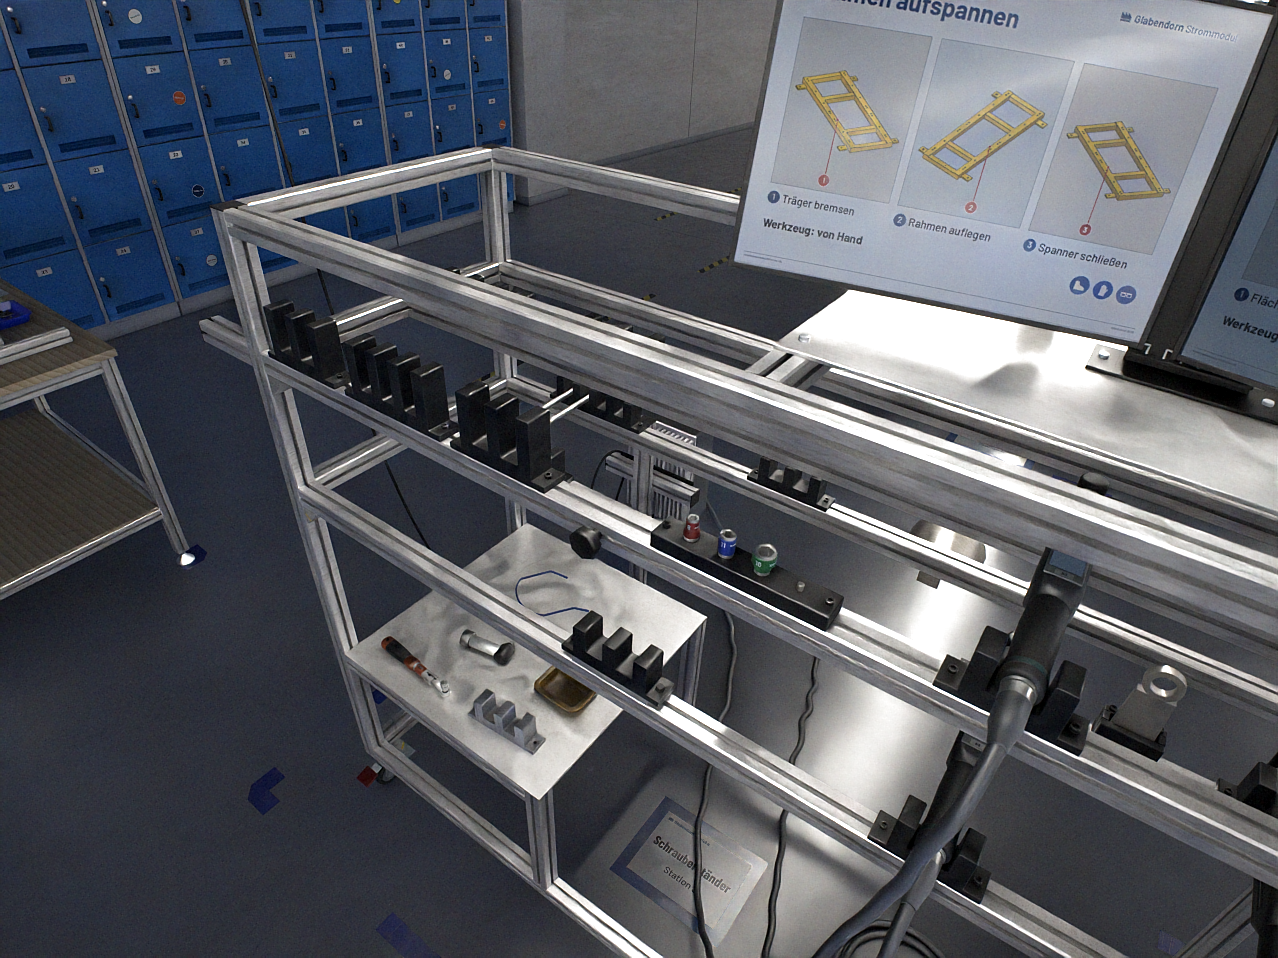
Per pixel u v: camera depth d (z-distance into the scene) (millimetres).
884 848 861
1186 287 706
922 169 712
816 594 774
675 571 867
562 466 1431
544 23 5669
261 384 1272
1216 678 1093
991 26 650
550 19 5701
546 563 1920
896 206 731
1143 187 675
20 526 2303
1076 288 725
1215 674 1095
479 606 1169
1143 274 705
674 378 723
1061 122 669
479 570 1888
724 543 801
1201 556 514
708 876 1771
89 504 2409
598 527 899
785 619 784
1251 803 886
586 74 6878
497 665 1642
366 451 1495
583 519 910
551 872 1597
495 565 1906
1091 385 714
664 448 1560
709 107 8735
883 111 698
